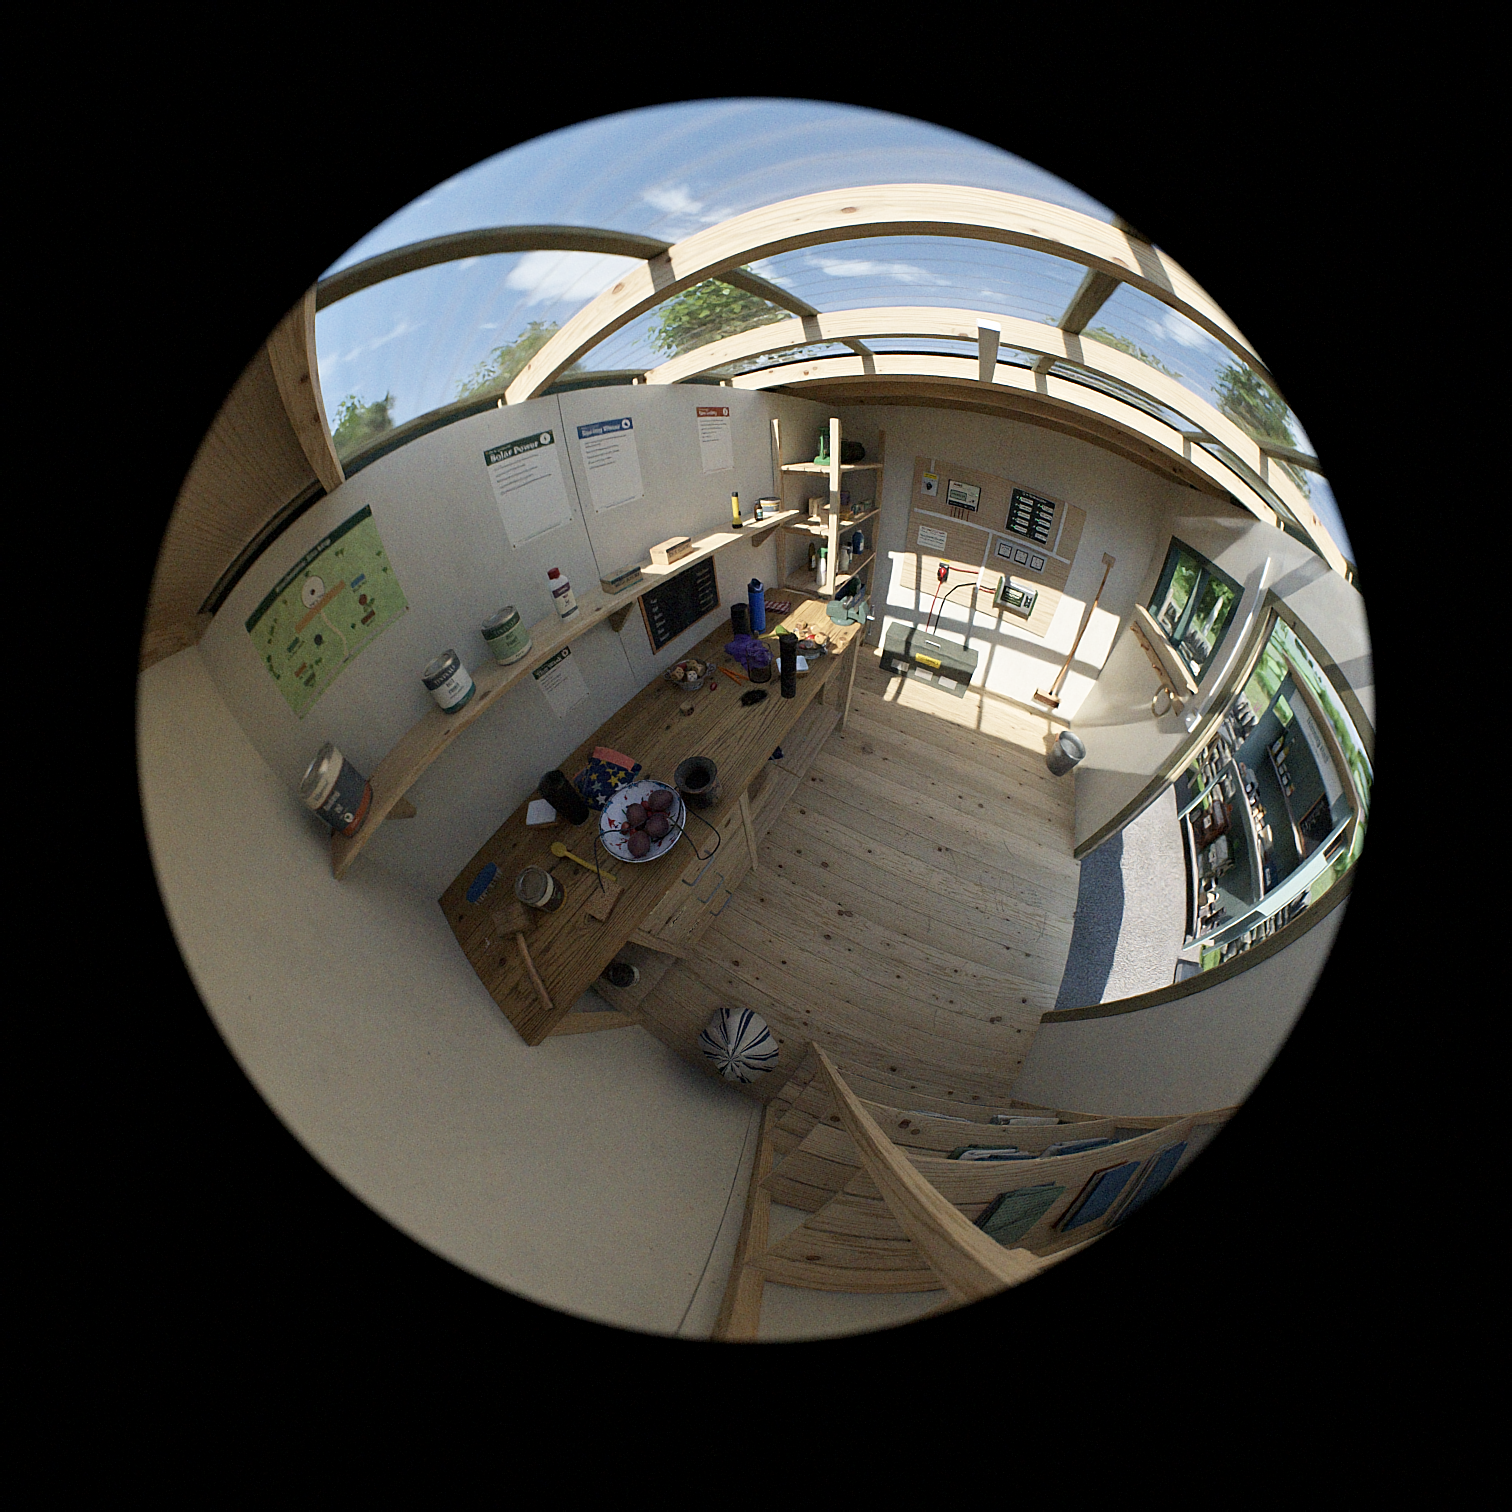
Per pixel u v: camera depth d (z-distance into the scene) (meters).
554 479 0.672
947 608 2.321
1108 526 1.102
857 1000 1.164
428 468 0.362
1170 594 2.167
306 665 0.251
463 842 0.785
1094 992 0.778
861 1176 0.133
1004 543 1.676
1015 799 1.773
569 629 0.773
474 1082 0.200
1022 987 0.996
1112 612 1.412
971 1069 0.768
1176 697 0.755
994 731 2.176
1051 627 1.840
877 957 1.298
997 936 1.236
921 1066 0.859
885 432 1.641
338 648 0.330
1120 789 1.154
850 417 1.701
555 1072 0.417
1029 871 1.435
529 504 0.651
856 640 1.735
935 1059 0.868
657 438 0.867
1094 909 1.134
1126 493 0.854
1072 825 1.553
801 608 1.702
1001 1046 0.804
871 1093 0.579
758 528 1.252
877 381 1.117
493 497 0.554
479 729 0.772
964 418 1.292
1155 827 1.299
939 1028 0.981
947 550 2.009
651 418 0.802
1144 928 0.864
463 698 0.592
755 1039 0.876
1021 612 1.930
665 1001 1.203
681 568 1.001
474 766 0.783
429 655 0.574
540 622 0.832
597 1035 0.764
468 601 0.624
